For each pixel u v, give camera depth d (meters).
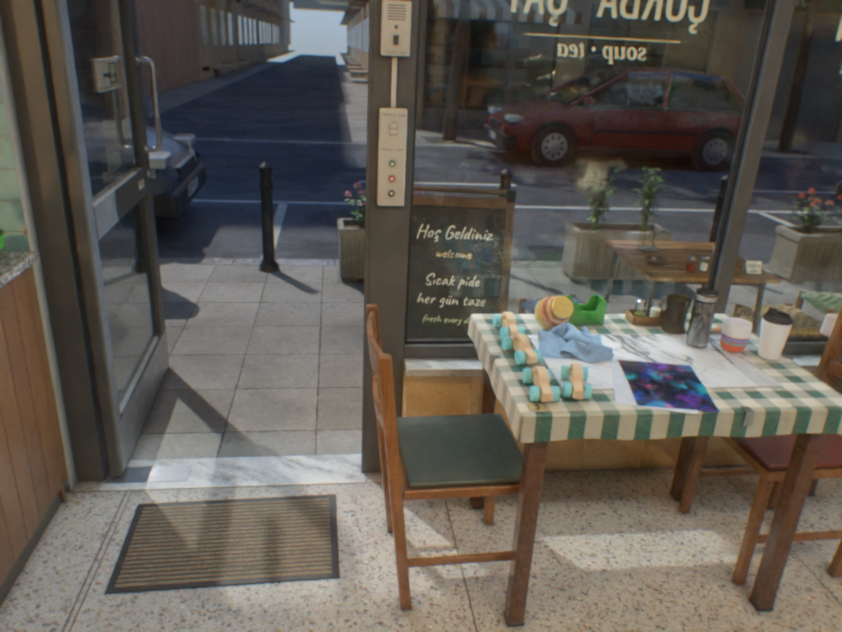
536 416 1.733
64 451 2.488
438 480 1.948
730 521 2.566
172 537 2.338
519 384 1.885
